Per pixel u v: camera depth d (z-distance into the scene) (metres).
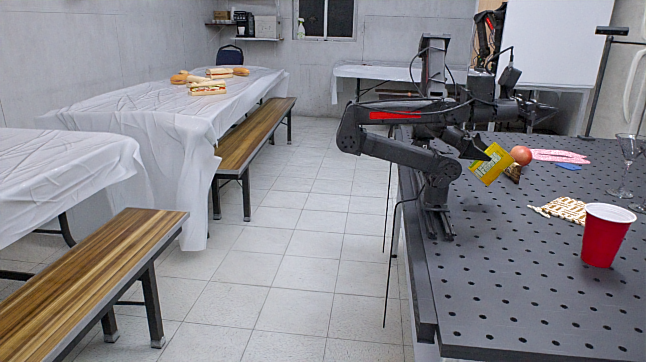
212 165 2.127
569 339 0.667
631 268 0.874
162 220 1.651
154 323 1.557
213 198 2.612
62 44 2.719
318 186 3.263
